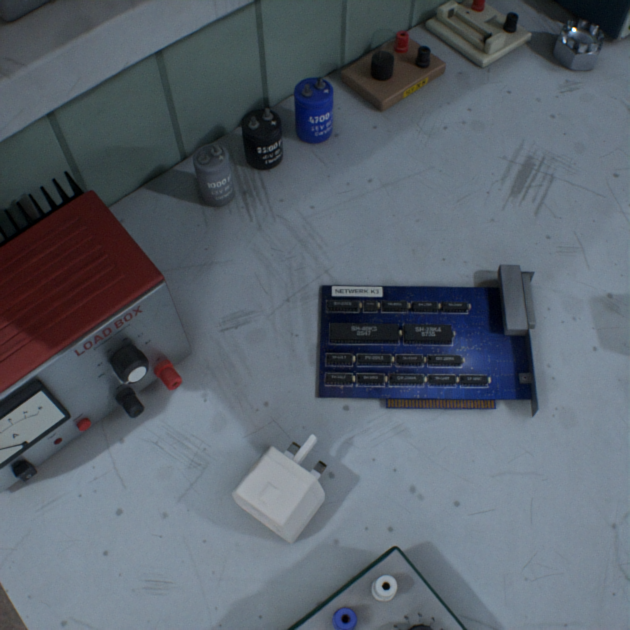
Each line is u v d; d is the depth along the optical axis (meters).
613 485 0.461
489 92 0.643
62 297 0.409
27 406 0.394
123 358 0.429
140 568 0.440
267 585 0.435
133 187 0.594
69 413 0.439
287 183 0.591
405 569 0.396
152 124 0.554
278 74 0.614
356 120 0.626
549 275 0.543
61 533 0.451
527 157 0.603
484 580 0.433
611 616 0.418
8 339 0.396
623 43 0.683
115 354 0.432
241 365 0.510
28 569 0.439
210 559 0.443
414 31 0.688
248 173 0.597
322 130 0.598
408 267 0.548
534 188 0.586
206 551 0.446
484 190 0.585
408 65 0.642
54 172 0.517
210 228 0.570
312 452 0.478
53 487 0.467
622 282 0.539
